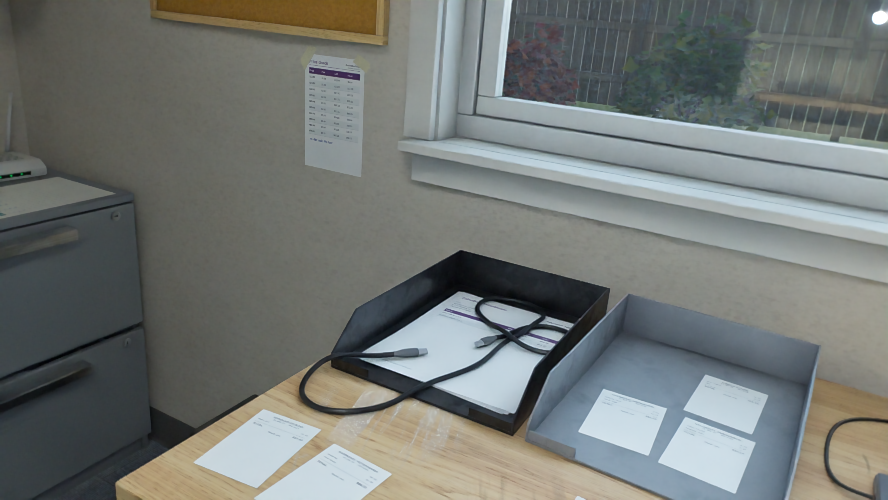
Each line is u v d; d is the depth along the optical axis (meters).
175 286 1.707
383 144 1.278
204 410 1.777
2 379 1.581
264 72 1.381
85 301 1.601
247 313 1.595
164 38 1.501
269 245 1.501
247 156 1.466
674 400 0.863
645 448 0.763
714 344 0.972
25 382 1.522
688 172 1.076
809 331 0.985
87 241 1.569
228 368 1.683
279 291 1.522
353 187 1.341
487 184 1.172
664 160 1.090
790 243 0.955
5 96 1.795
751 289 1.011
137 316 1.736
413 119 1.212
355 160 1.320
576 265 1.142
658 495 0.695
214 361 1.704
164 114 1.565
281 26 1.304
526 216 1.166
